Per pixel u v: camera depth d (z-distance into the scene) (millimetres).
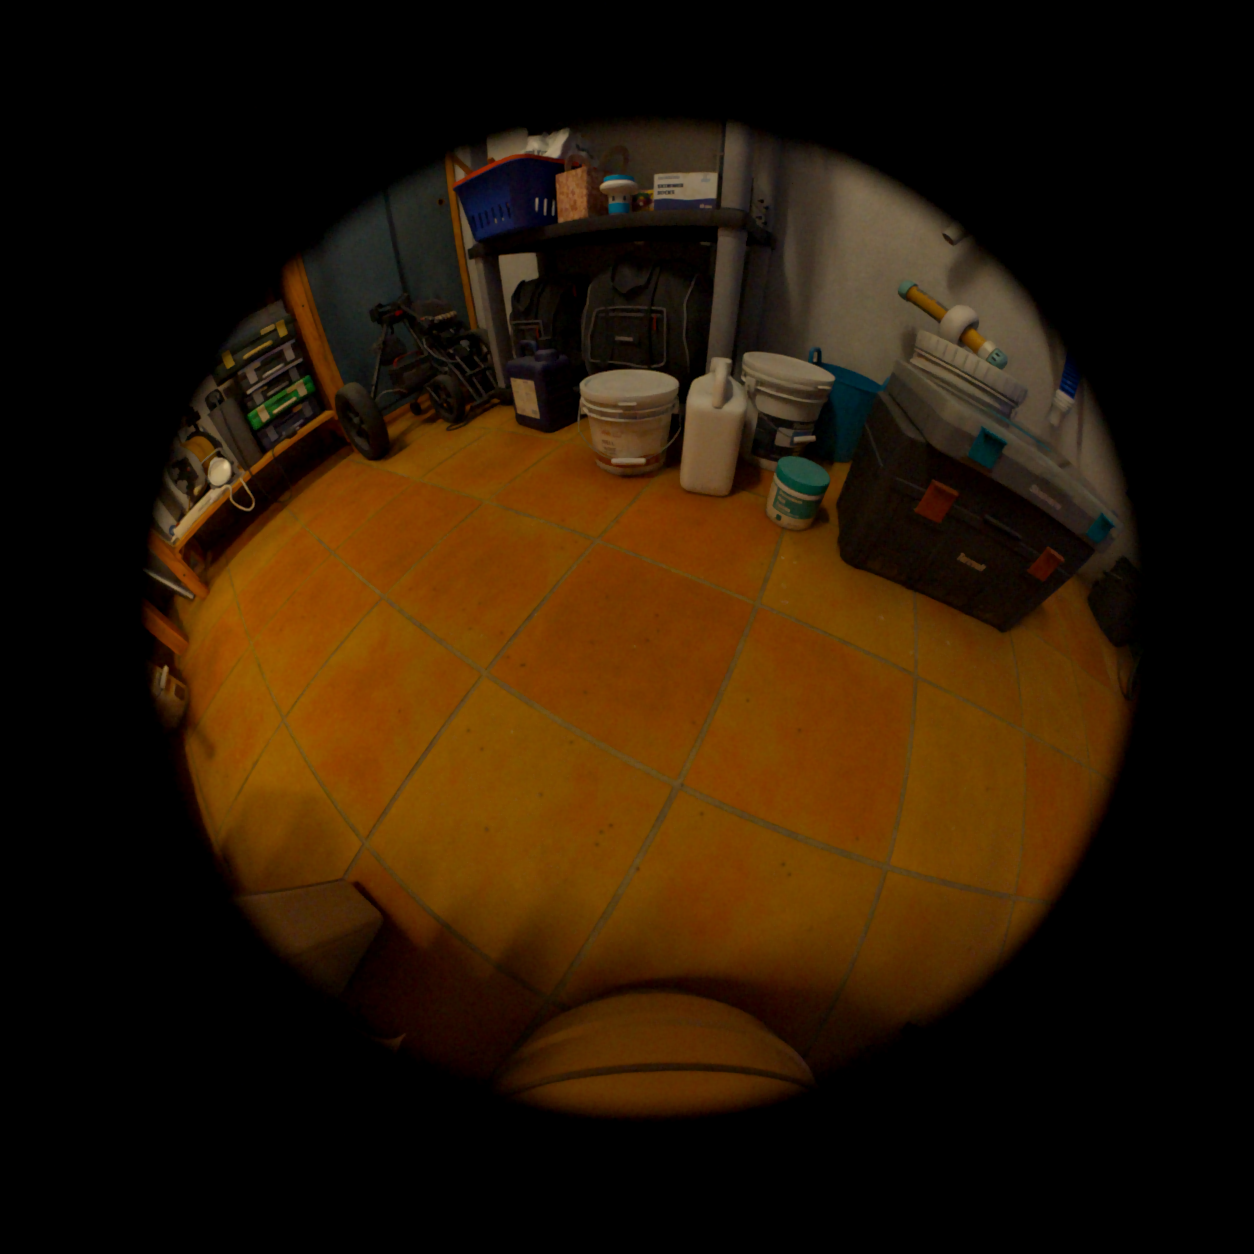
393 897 278
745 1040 131
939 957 212
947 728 417
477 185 377
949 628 534
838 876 314
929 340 484
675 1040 129
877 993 205
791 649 509
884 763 396
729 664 494
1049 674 456
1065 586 641
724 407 561
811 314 743
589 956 269
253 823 277
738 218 392
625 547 633
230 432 490
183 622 505
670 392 626
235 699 400
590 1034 141
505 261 930
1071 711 395
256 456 635
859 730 428
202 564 674
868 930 264
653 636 521
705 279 654
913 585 578
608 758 414
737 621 539
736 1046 122
